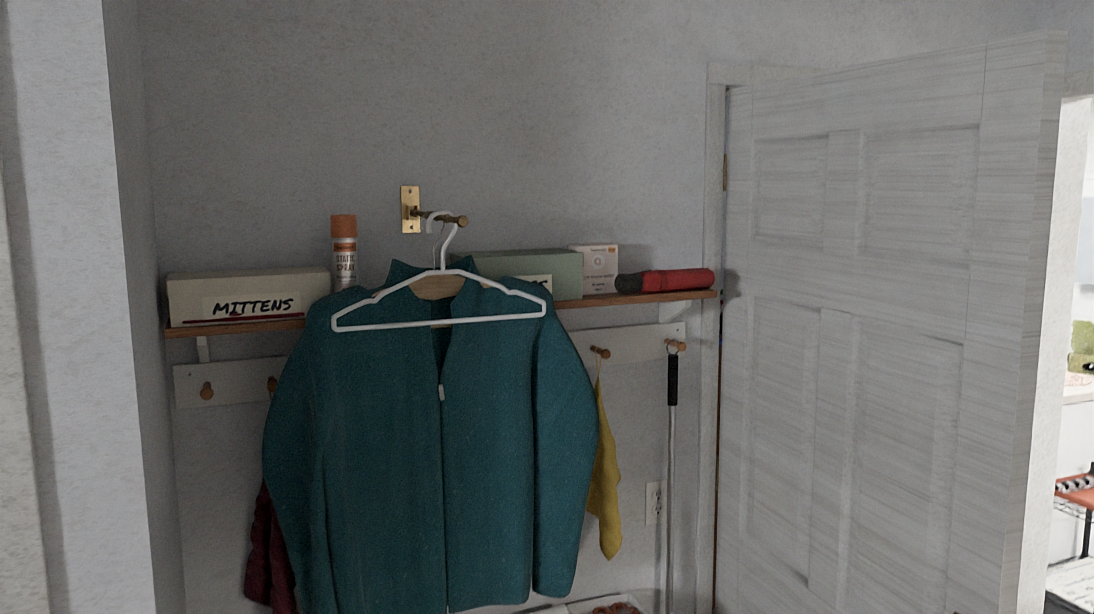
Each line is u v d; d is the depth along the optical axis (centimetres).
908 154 142.7
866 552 159.0
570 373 165.3
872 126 150.1
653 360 198.7
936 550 142.4
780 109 176.4
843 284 160.2
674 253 196.7
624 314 193.8
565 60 179.1
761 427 191.1
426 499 159.2
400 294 151.4
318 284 152.0
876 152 150.5
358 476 154.9
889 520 152.4
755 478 194.8
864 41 209.3
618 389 196.1
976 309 130.3
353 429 153.0
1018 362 123.5
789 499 182.2
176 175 153.0
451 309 153.3
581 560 198.9
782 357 181.6
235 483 165.1
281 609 160.9
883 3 209.9
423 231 172.5
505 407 162.2
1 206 94.0
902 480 148.6
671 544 201.3
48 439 100.4
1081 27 218.9
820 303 167.3
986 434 129.8
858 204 155.1
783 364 181.4
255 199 158.9
